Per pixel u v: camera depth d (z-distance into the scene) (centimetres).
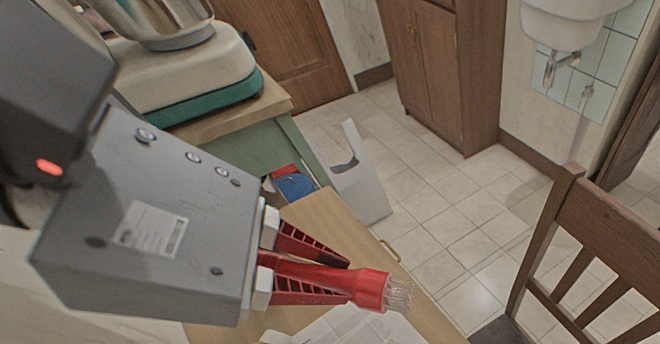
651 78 101.5
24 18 9.3
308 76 191.4
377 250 47.5
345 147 184.2
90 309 14.1
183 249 14.8
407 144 184.9
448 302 128.9
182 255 14.7
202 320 17.5
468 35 121.6
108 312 14.7
